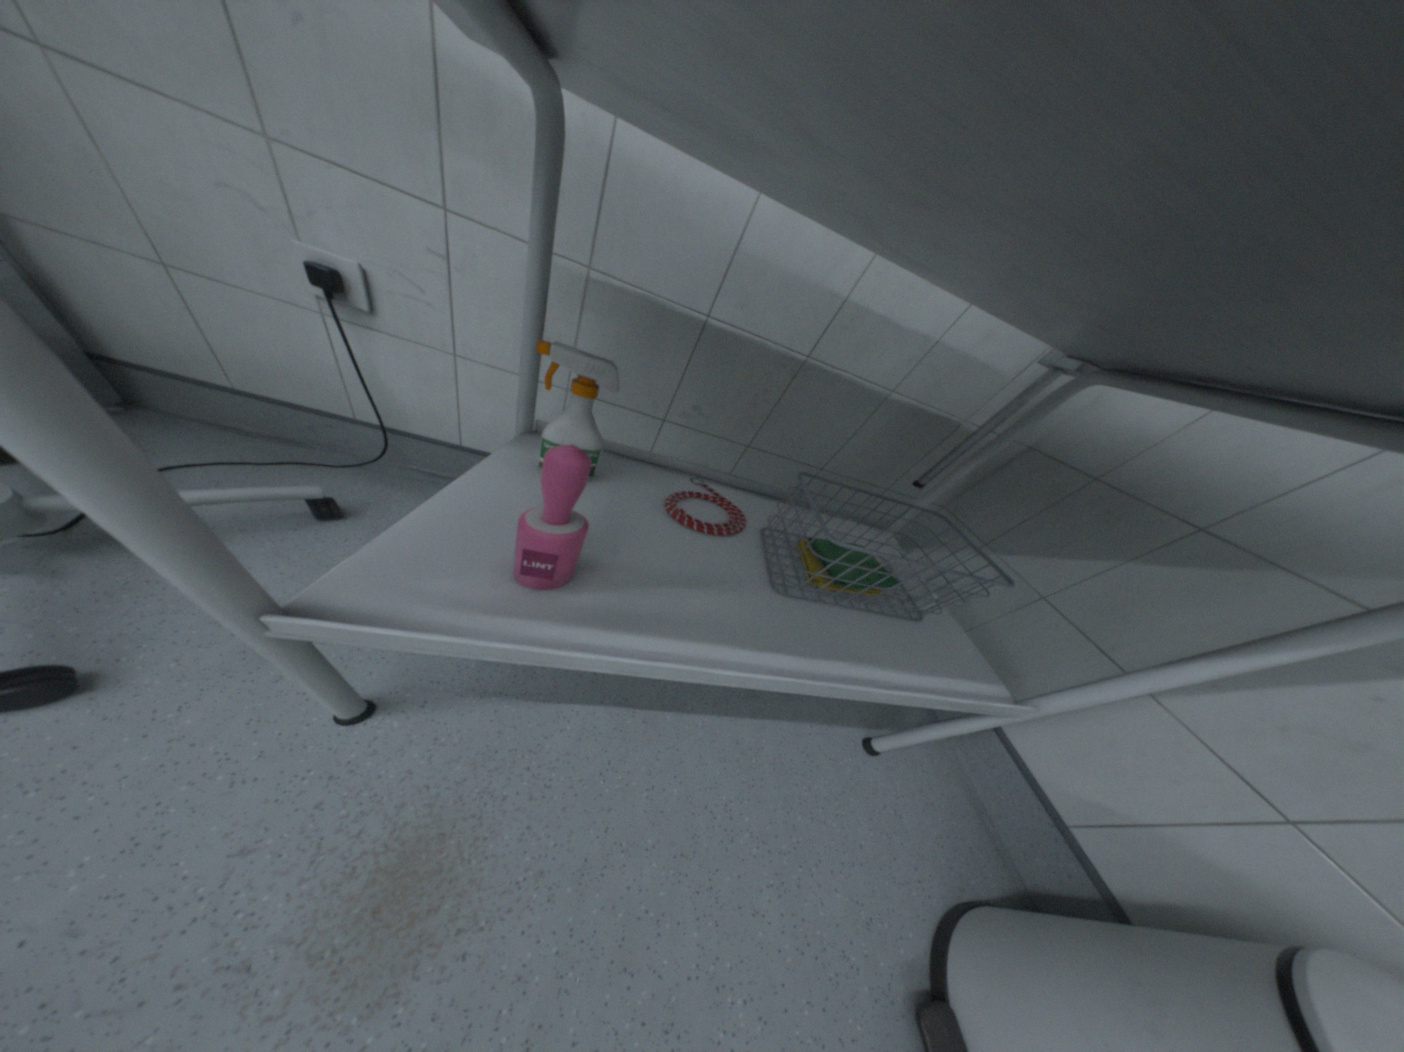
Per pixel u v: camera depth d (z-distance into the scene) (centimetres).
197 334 63.2
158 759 36.8
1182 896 44.1
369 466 81.3
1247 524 50.3
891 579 57.0
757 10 17.3
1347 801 37.6
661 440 81.2
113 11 38.6
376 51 40.7
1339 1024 24.9
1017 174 20.9
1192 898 43.5
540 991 33.5
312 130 45.2
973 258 35.5
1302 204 15.4
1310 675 42.0
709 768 54.3
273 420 76.2
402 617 29.8
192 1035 26.8
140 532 17.0
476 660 55.3
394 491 77.8
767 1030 36.2
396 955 32.4
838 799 57.2
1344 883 36.2
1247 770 43.3
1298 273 19.4
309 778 39.4
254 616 24.2
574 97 43.4
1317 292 20.2
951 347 66.3
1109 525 64.4
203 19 39.0
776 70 20.8
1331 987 26.8
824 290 59.1
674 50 22.9
